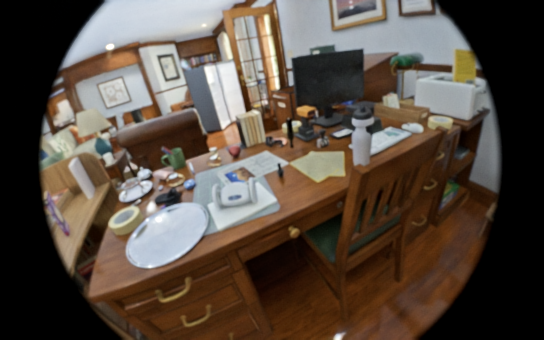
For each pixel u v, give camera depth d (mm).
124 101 5356
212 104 4053
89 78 4707
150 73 5408
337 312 968
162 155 2115
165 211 748
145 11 2848
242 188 651
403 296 954
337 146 980
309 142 1082
